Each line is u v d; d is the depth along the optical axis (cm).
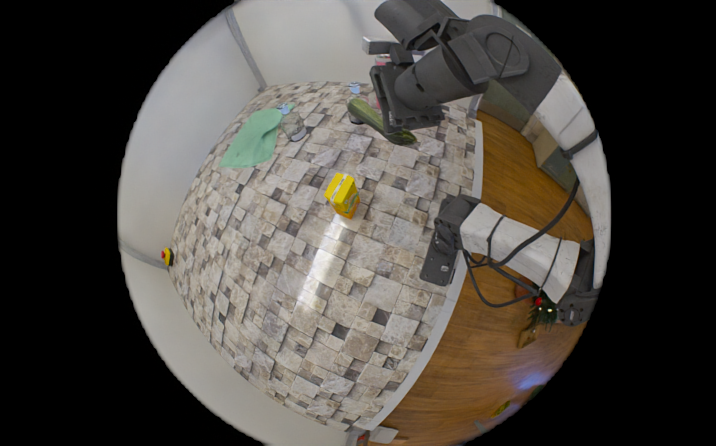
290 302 37.0
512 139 147.3
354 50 47.0
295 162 50.3
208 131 56.4
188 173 53.4
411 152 47.3
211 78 39.5
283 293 37.9
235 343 32.7
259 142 53.7
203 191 53.4
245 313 36.3
